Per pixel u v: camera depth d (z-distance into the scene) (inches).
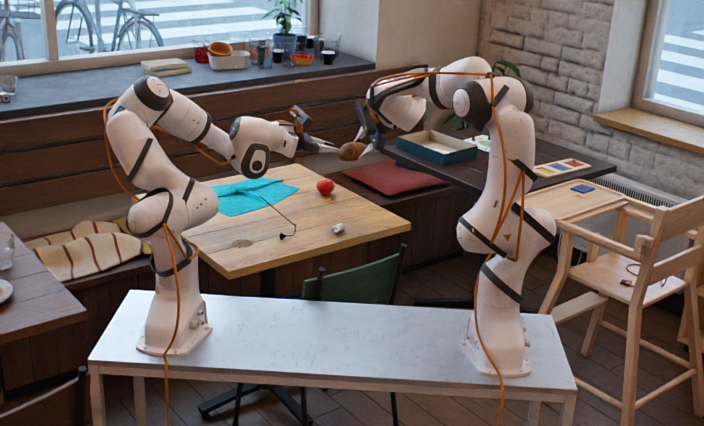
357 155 104.47
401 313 94.94
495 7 175.59
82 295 122.87
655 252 107.67
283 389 123.59
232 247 103.95
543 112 170.68
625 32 157.26
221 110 145.76
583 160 140.51
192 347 86.24
